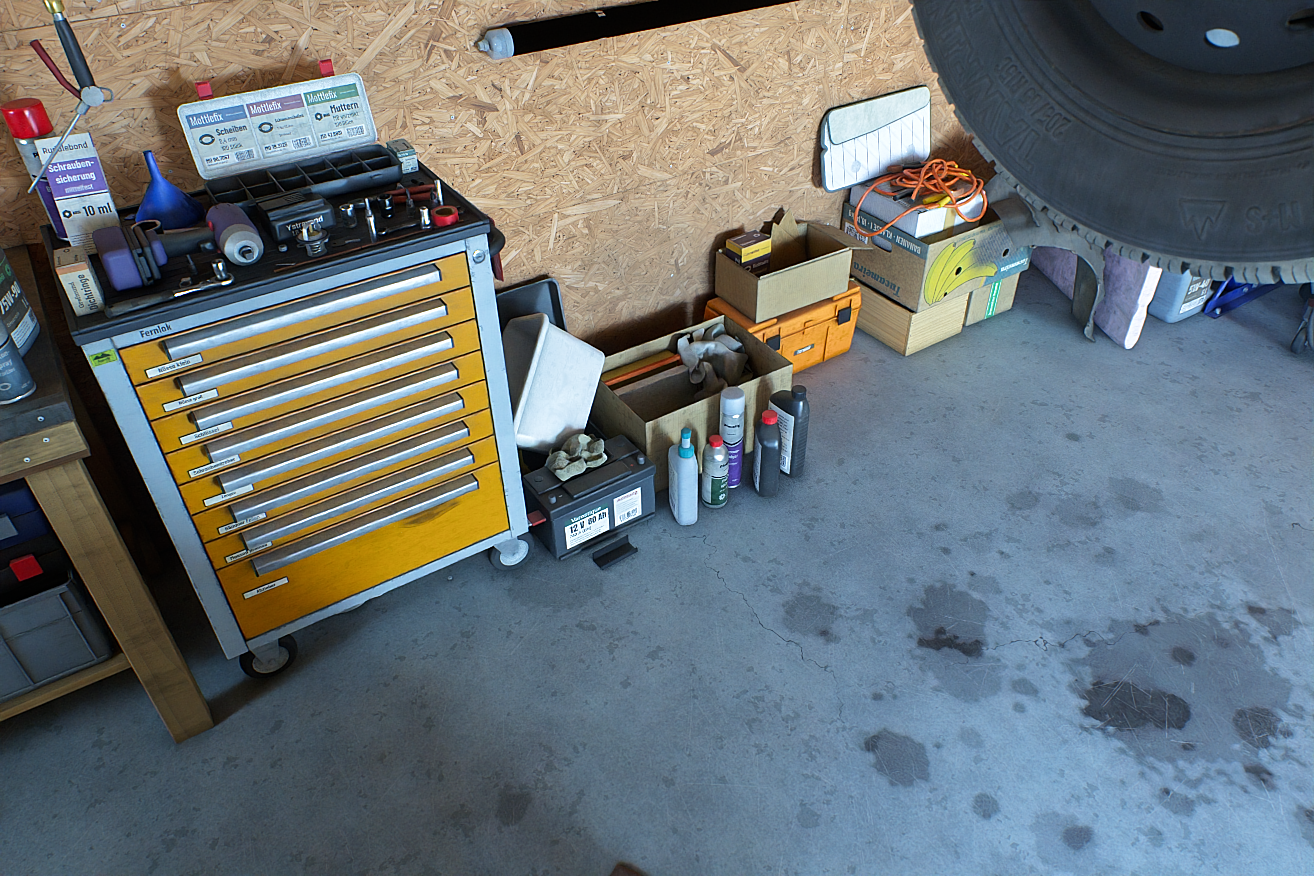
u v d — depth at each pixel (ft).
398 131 7.230
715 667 6.987
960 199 9.787
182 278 5.186
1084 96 2.561
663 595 7.558
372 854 5.894
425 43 7.000
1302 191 2.150
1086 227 2.670
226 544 5.980
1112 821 5.981
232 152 6.107
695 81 8.468
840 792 6.172
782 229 9.778
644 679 6.913
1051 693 6.754
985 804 6.088
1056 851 5.833
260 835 6.007
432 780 6.293
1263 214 2.234
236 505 5.838
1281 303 10.971
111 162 6.282
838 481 8.619
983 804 6.088
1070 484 8.531
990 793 6.148
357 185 6.129
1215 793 6.120
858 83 9.546
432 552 6.979
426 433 6.382
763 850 5.871
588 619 7.374
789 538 8.046
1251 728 6.498
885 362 10.145
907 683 6.844
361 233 5.685
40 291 5.859
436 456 6.547
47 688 6.055
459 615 7.430
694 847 5.894
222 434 5.599
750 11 8.404
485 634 7.273
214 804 6.183
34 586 6.704
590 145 8.216
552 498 7.584
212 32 6.214
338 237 5.642
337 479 6.060
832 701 6.733
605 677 6.933
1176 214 2.412
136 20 5.953
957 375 9.927
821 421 9.338
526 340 8.670
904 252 9.768
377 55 6.858
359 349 5.783
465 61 7.234
